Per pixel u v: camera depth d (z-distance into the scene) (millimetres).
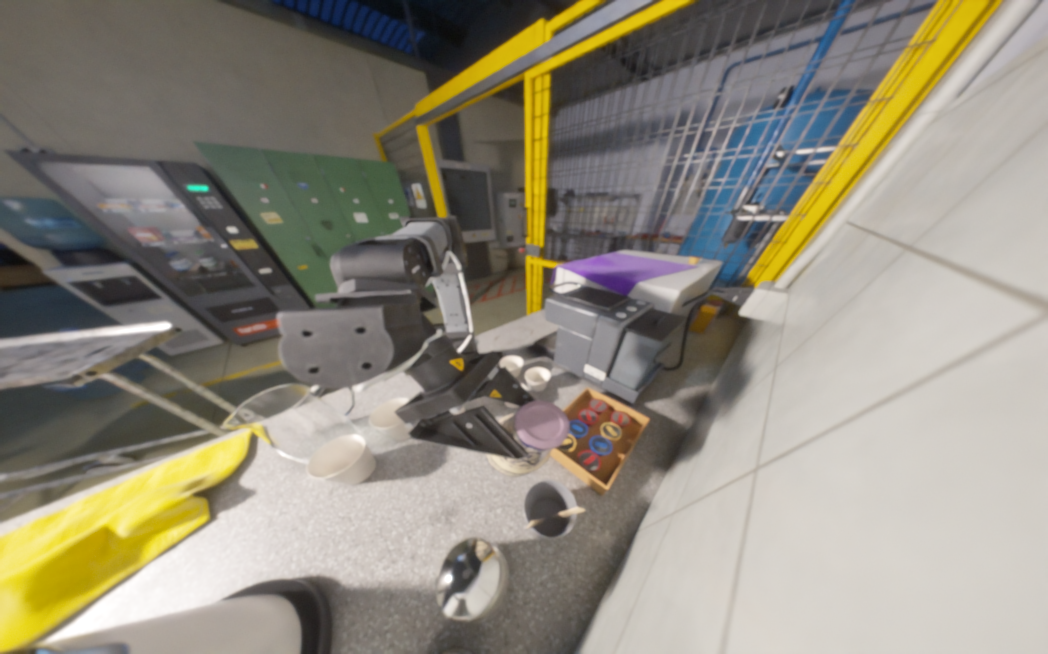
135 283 1687
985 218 105
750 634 78
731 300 520
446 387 209
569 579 266
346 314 132
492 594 188
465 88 1291
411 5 5867
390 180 2191
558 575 268
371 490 350
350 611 245
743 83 2206
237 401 1467
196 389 891
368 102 2177
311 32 1787
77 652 125
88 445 1199
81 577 258
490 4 5981
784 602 75
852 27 1716
